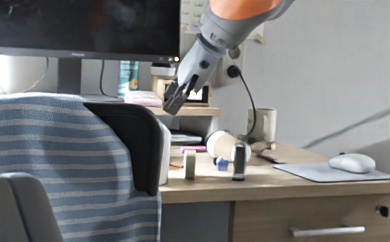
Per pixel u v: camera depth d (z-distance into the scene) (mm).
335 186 1320
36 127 960
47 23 1540
